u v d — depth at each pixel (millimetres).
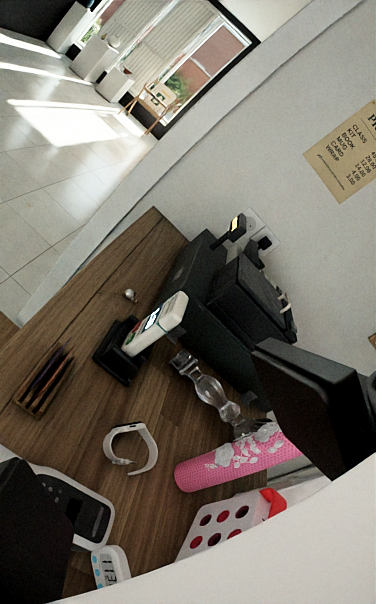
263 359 76
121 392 507
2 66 2854
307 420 63
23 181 2075
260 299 641
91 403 451
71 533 78
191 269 722
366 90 756
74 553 297
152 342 489
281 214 1013
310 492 442
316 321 1194
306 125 852
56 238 2019
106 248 714
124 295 665
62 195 2348
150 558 356
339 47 708
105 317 583
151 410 532
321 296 1137
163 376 608
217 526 397
